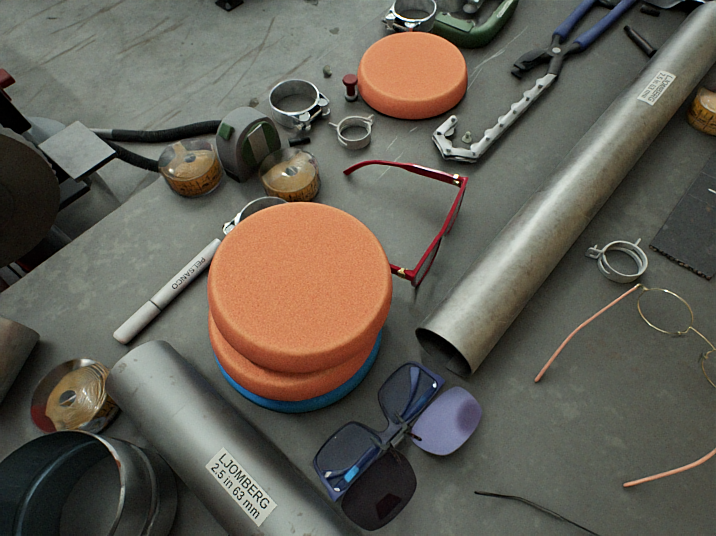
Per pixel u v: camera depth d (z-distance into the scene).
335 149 0.575
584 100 0.602
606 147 0.482
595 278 0.477
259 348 0.323
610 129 0.496
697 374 0.426
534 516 0.375
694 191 0.521
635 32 0.649
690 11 0.682
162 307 0.467
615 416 0.410
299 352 0.322
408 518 0.377
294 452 0.404
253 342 0.324
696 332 0.414
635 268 0.481
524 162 0.555
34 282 0.495
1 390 0.411
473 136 0.578
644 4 0.677
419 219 0.519
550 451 0.398
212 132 1.842
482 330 0.394
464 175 0.548
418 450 0.401
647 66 0.559
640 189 0.530
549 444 0.401
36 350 0.457
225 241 0.363
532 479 0.388
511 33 0.673
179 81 1.995
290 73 1.999
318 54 2.055
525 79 0.625
